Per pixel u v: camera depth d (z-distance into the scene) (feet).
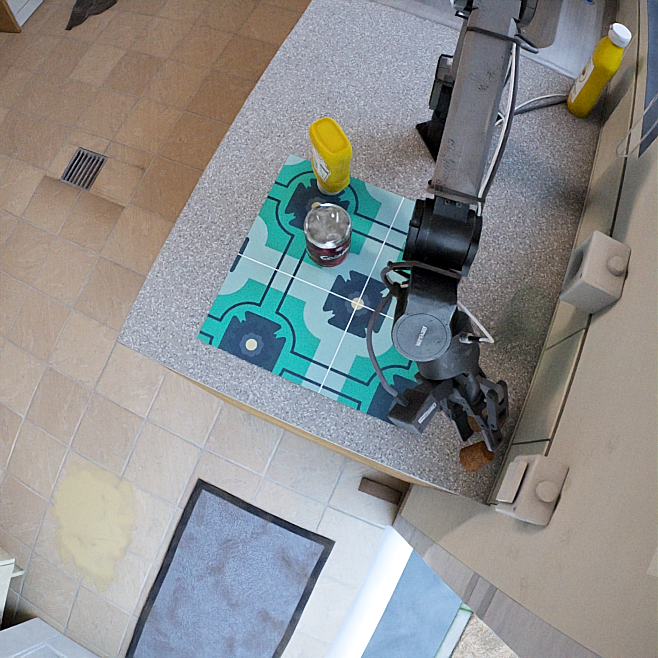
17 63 6.753
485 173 2.962
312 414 2.663
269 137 3.012
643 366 1.577
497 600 1.888
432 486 3.335
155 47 6.692
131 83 6.550
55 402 5.600
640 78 2.512
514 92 1.689
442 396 2.081
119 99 6.493
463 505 3.075
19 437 5.502
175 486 5.413
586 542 1.449
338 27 3.208
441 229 1.810
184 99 6.467
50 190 6.196
